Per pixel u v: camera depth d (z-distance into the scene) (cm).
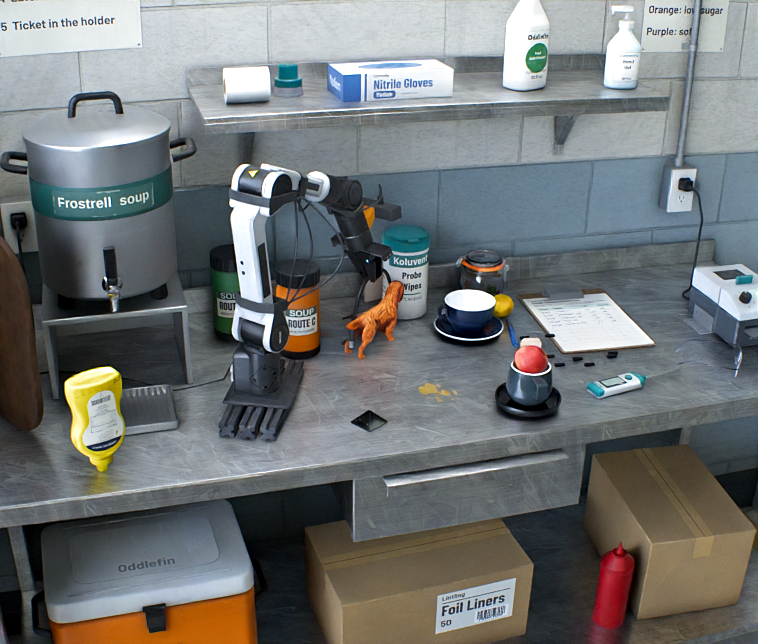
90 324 220.3
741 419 307.6
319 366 216.3
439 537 242.0
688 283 260.8
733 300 225.5
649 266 270.4
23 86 206.3
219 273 219.5
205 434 191.2
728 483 318.1
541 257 259.1
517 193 251.2
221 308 222.2
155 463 181.9
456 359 220.5
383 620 225.4
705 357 223.7
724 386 212.0
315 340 218.5
